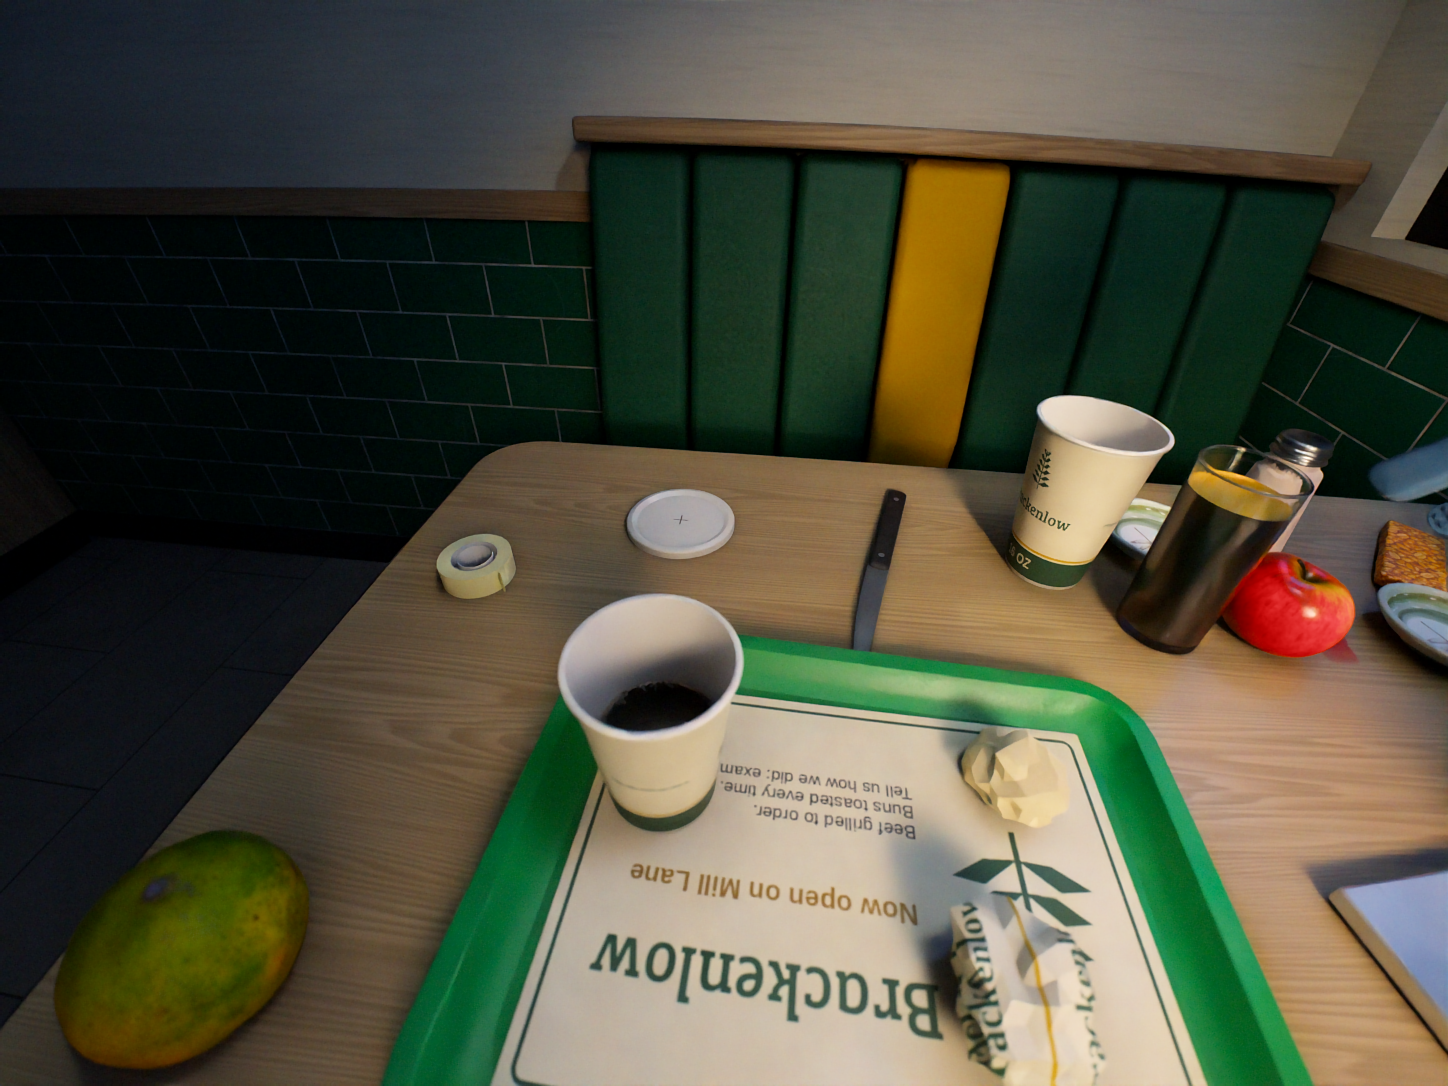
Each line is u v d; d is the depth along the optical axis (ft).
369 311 3.796
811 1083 0.701
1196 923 0.830
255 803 0.972
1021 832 0.967
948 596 1.461
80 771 3.433
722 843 0.943
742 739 1.103
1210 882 0.855
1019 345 3.157
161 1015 0.613
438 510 1.698
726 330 3.252
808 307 3.162
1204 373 3.135
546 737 1.035
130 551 5.160
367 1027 0.735
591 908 0.857
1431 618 1.390
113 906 0.660
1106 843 0.953
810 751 1.086
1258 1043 0.703
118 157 3.359
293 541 5.109
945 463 3.549
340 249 3.570
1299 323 2.996
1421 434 2.360
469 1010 0.737
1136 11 2.622
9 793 3.291
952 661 1.288
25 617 4.447
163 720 3.759
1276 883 0.911
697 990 0.778
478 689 1.189
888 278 3.177
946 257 2.995
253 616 4.566
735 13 2.770
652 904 0.865
